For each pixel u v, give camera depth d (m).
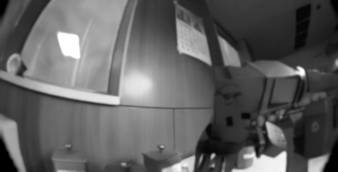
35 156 0.124
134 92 0.436
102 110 0.342
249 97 0.095
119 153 0.327
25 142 0.114
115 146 0.328
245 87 0.093
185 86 0.618
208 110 0.690
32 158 0.110
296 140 1.266
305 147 0.653
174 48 0.649
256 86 0.089
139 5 0.576
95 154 0.276
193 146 0.537
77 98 0.282
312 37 1.583
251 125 0.848
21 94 0.152
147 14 0.594
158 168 0.217
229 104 0.098
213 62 0.897
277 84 0.087
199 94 0.674
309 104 0.849
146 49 0.527
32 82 0.183
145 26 0.561
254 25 1.892
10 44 0.150
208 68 0.819
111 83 0.567
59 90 0.248
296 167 0.544
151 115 0.452
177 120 0.524
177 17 0.764
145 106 0.448
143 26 0.553
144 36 0.540
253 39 2.349
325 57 1.390
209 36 1.003
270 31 1.958
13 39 0.167
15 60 0.162
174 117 0.518
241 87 0.094
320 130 0.460
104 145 0.307
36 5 0.278
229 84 0.096
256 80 0.087
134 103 0.424
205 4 1.287
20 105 0.140
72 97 0.272
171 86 0.559
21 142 0.099
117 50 0.604
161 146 0.271
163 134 0.458
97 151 0.284
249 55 2.242
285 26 1.661
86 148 0.265
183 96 0.590
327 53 1.235
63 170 0.108
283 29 1.769
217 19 1.886
